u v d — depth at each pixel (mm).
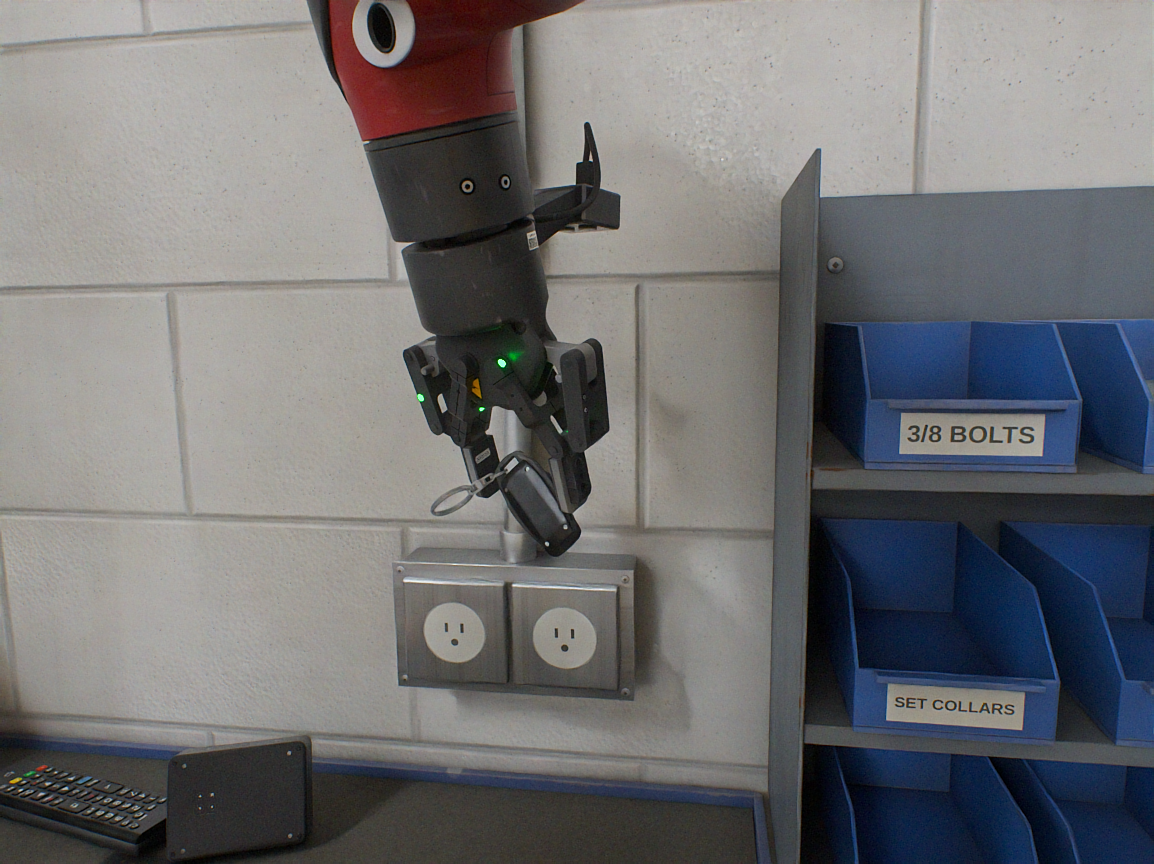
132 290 688
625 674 615
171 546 720
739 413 623
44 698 766
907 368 589
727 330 615
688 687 663
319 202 651
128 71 660
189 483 707
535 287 432
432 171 387
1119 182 558
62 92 672
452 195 392
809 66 578
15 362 717
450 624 622
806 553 440
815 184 411
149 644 739
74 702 761
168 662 738
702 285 613
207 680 734
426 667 631
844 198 584
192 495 709
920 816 601
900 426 419
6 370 720
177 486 710
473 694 694
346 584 698
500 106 393
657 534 647
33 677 764
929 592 607
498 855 602
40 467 729
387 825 639
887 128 576
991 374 532
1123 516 586
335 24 368
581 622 605
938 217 576
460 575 625
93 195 681
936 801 619
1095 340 454
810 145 586
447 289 414
